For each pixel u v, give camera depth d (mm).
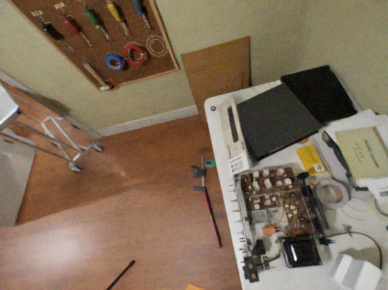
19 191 1900
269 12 1132
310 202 672
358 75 886
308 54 1249
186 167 1727
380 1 709
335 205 699
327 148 840
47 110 2424
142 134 1978
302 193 731
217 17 1110
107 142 2022
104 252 1551
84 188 1839
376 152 700
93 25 1024
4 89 1185
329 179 786
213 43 1260
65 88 1401
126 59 1178
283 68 1576
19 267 1635
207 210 1485
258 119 879
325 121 880
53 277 1545
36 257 1643
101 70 1288
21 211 1867
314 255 604
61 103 1532
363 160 698
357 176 679
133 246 1527
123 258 1504
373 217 703
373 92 827
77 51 1141
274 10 1126
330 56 1045
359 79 886
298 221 692
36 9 918
